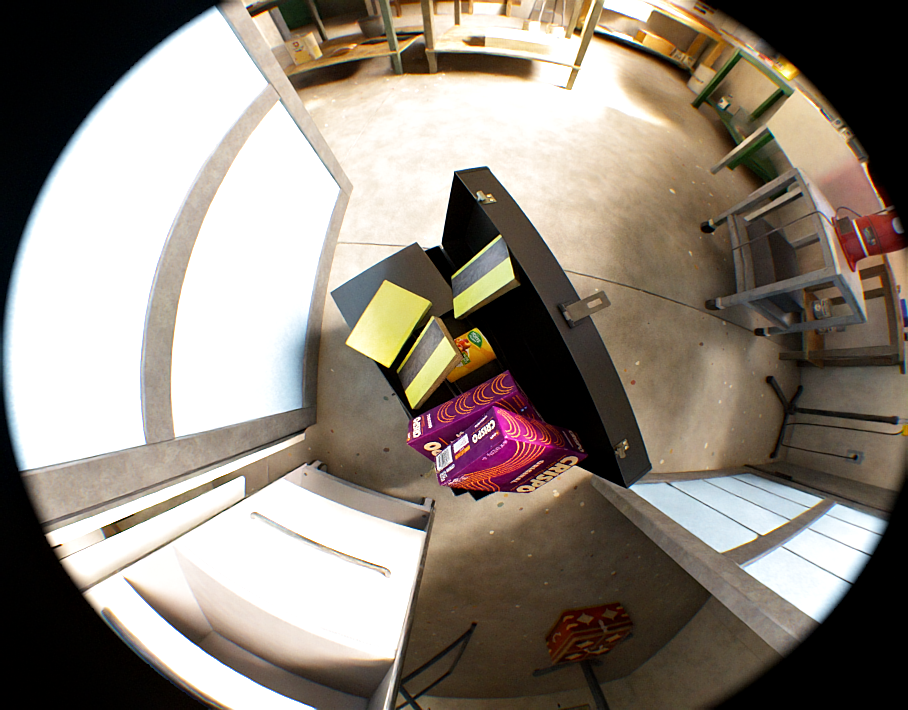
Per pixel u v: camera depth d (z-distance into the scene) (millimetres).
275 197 449
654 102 859
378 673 172
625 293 803
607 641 546
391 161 827
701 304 802
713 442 780
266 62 174
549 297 339
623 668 696
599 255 808
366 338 512
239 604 177
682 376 791
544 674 714
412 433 448
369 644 192
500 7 811
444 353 441
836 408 480
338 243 813
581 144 831
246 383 467
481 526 774
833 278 225
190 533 230
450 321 578
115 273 139
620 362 794
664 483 682
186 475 295
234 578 205
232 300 404
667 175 827
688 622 715
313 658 172
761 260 539
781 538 202
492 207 345
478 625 749
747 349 794
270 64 187
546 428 407
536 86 853
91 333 115
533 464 396
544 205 816
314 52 608
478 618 752
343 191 746
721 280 806
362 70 871
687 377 791
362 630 217
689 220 817
